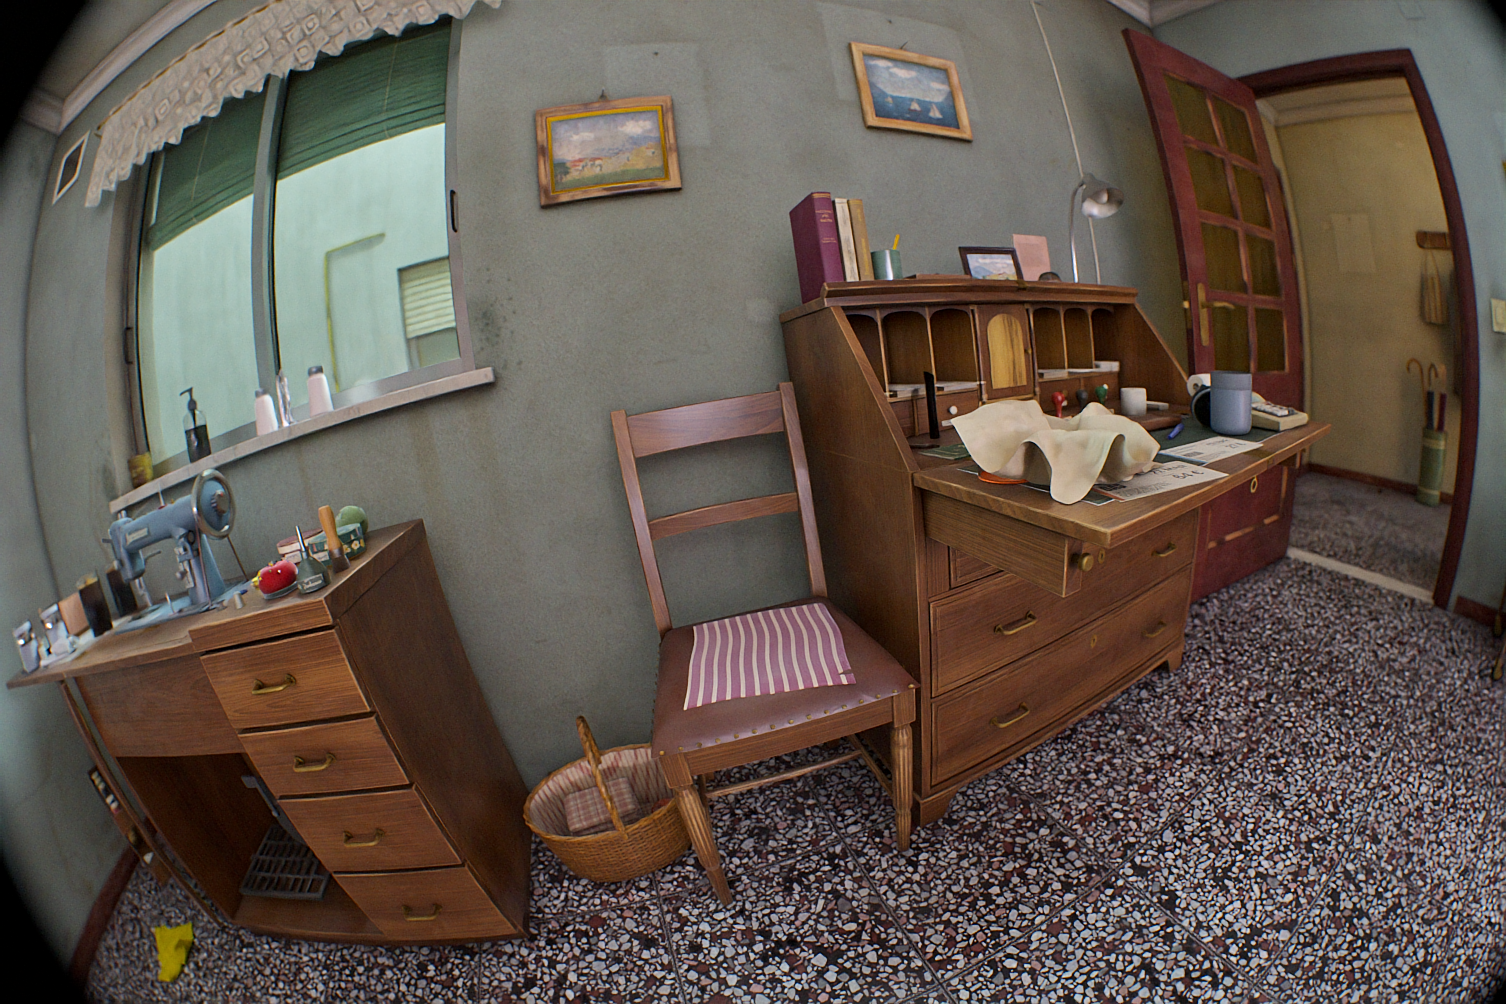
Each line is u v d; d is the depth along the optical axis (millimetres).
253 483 771
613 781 1008
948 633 856
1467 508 727
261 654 454
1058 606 950
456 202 936
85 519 502
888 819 996
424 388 875
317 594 495
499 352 942
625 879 883
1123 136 1390
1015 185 1267
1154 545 1047
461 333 1014
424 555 877
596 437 1047
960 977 598
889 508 847
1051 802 932
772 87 997
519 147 853
